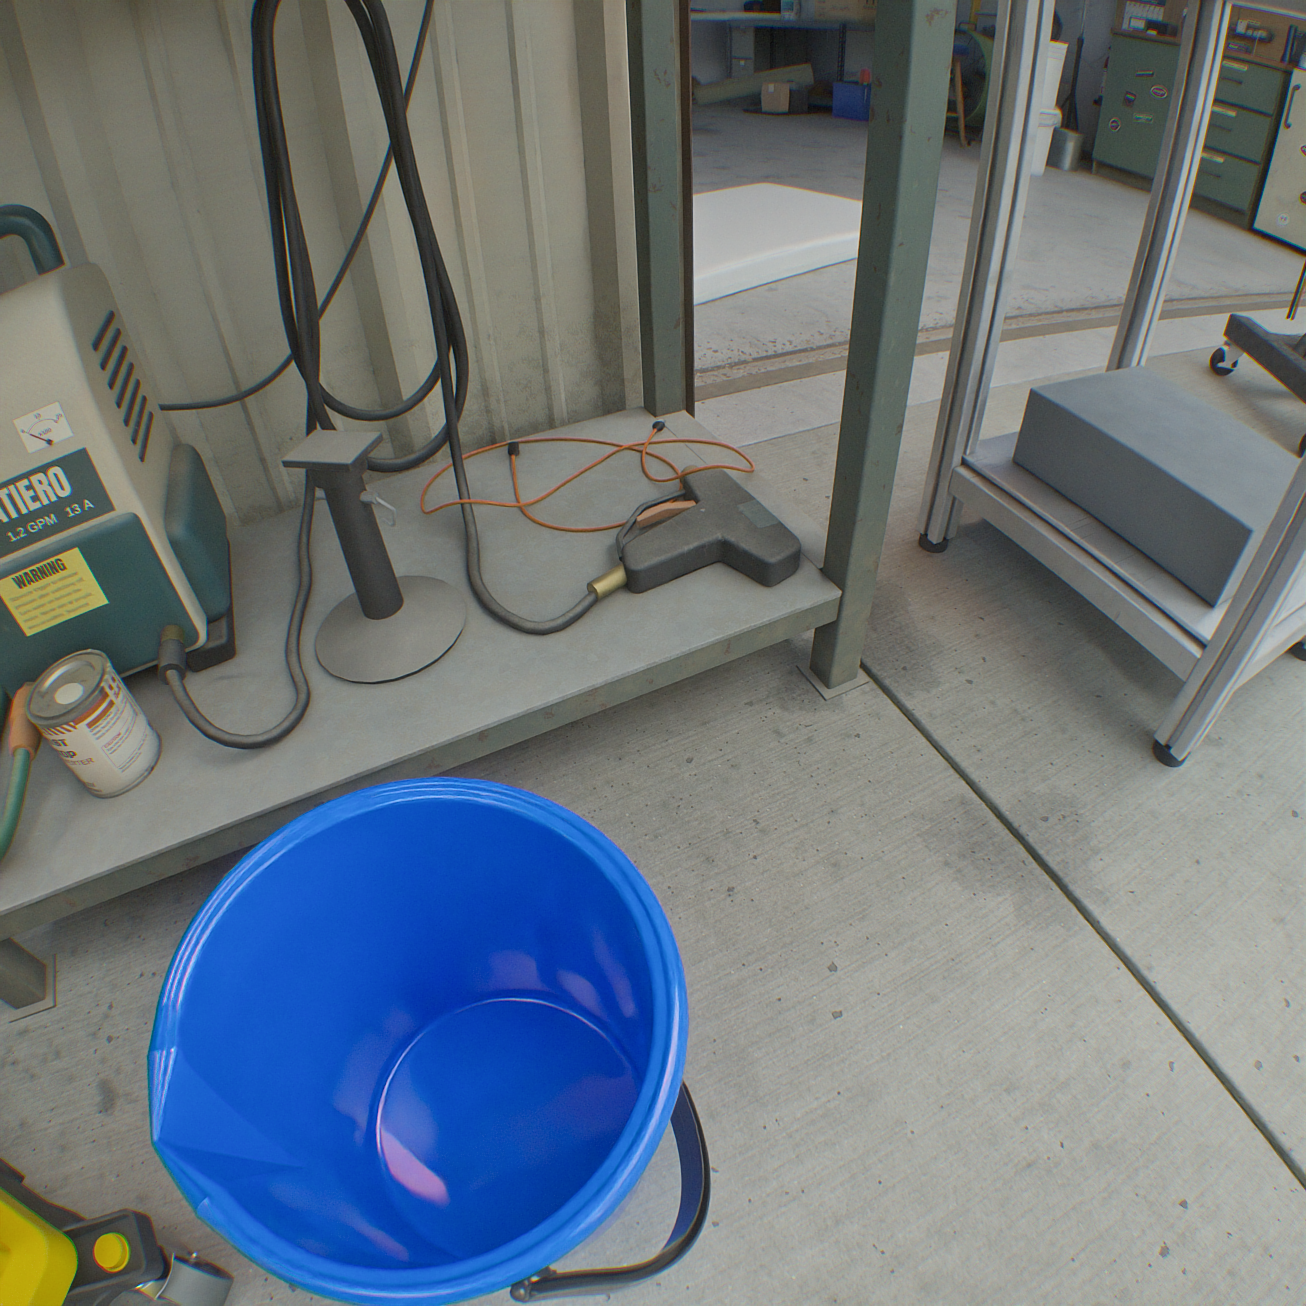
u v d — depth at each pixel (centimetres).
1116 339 94.2
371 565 63.3
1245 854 65.7
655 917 36.4
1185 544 70.2
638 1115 30.0
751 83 525.6
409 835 43.9
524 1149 50.6
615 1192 27.5
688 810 72.8
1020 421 128.2
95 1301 33.5
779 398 132.9
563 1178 49.1
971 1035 56.3
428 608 69.8
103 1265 34.8
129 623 58.7
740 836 70.6
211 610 66.6
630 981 43.5
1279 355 128.6
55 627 55.0
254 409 83.5
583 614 70.2
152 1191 46.3
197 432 81.4
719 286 169.5
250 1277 42.8
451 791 42.2
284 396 84.9
